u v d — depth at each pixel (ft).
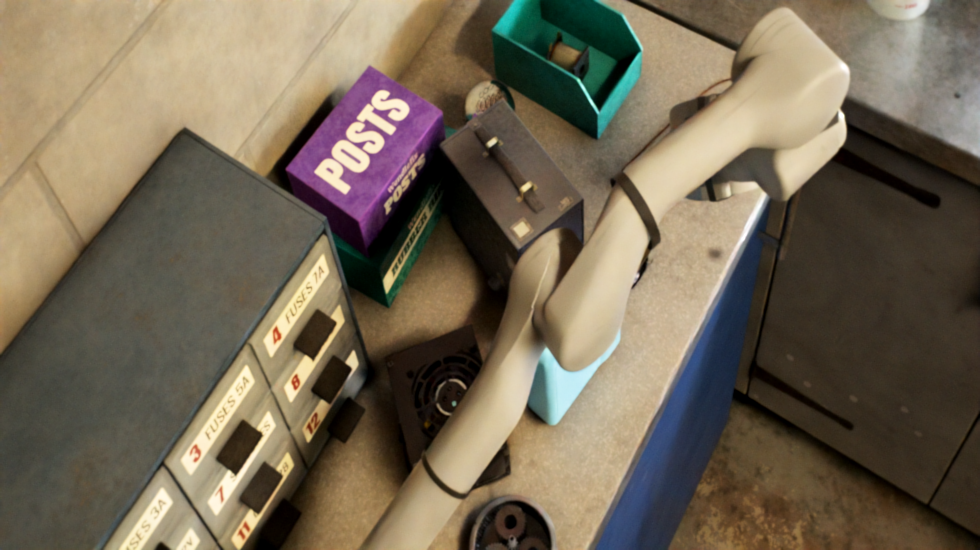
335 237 3.878
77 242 3.201
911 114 4.158
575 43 4.490
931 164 4.354
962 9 4.379
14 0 2.697
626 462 3.604
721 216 4.026
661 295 3.892
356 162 3.777
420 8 4.481
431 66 4.530
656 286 3.912
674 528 5.962
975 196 4.322
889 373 5.431
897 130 4.187
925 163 4.370
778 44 2.578
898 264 4.862
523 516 3.490
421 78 4.504
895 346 5.260
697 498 6.481
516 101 4.392
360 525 3.594
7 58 2.741
